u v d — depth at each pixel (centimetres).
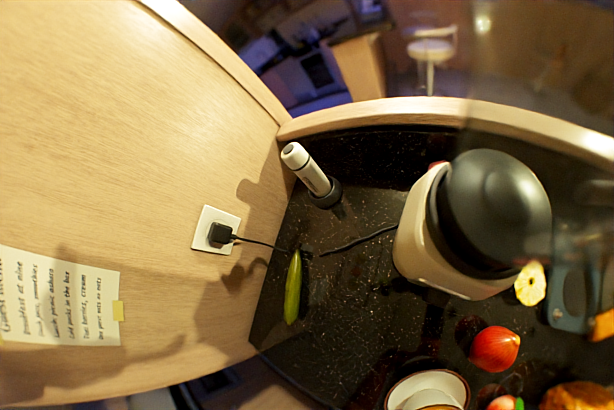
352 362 22.7
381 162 28.5
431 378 13.8
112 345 10.0
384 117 17.3
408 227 15.0
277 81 162.6
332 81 150.8
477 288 8.6
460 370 11.9
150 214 15.6
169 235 18.8
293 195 40.2
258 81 21.8
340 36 42.4
